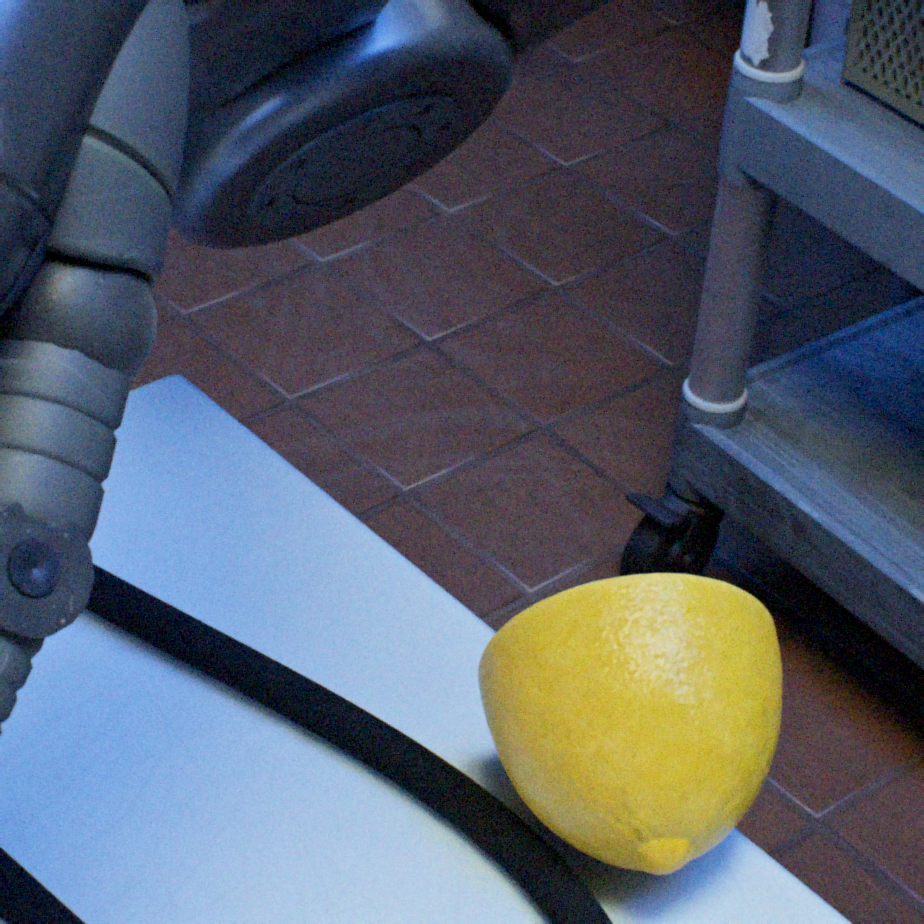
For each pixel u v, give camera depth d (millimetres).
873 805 1876
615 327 2356
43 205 297
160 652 545
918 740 1940
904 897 1807
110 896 487
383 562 576
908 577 1809
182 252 2382
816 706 1959
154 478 593
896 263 1696
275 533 581
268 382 2231
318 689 526
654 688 474
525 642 486
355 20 558
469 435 2195
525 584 2042
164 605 542
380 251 2418
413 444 2176
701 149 2636
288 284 2356
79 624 549
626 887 503
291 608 560
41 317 304
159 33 311
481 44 588
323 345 2282
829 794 1882
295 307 2327
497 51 595
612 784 474
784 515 1885
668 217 2520
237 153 570
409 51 570
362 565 575
